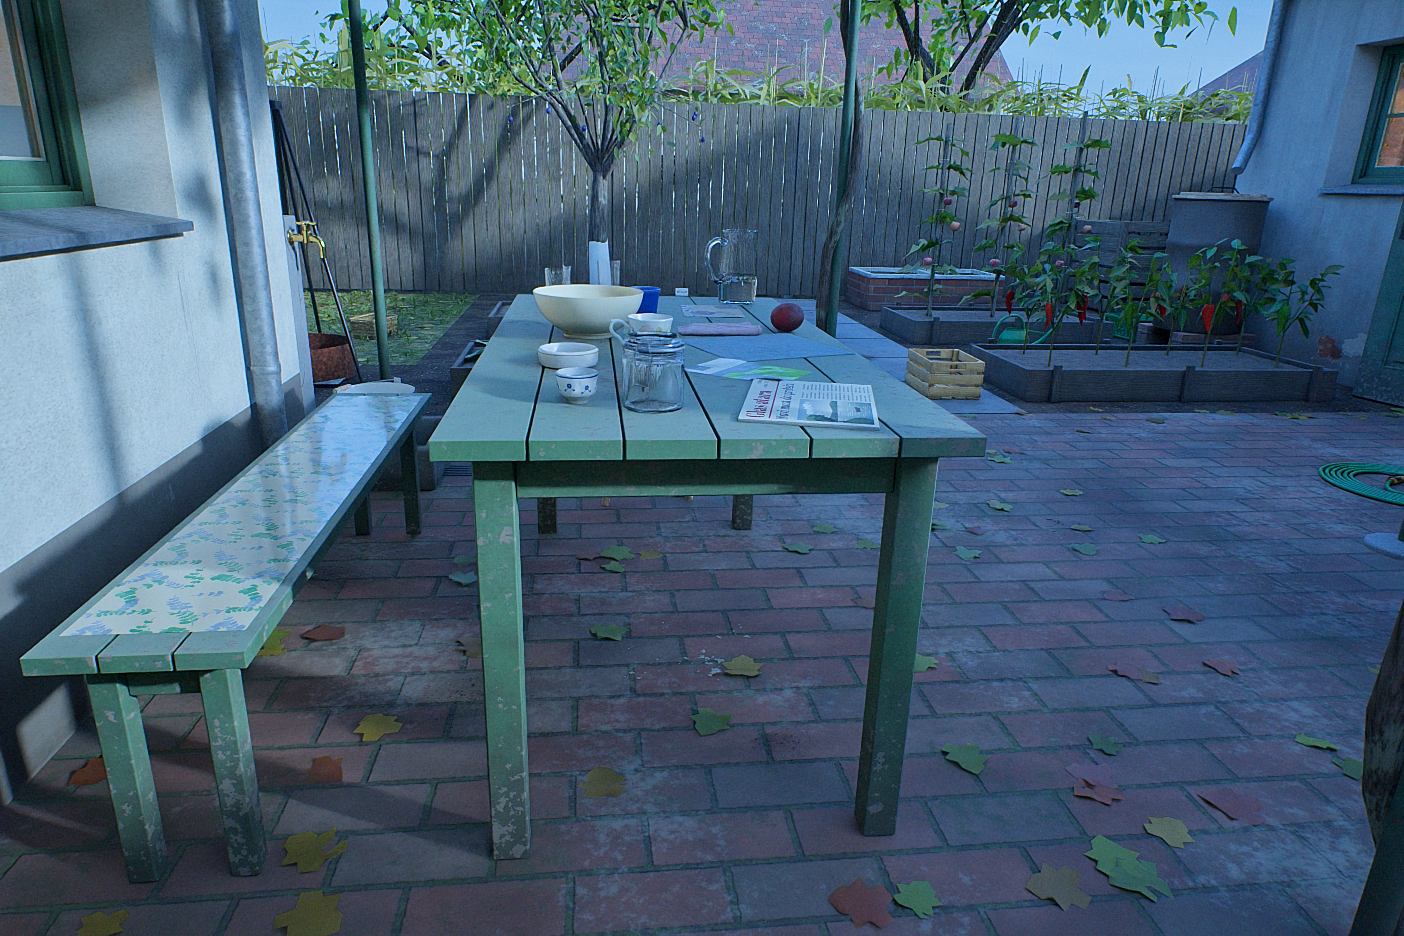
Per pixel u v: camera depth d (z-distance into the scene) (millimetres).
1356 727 1916
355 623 2236
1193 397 4911
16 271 1610
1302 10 5755
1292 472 3694
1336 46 5498
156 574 1476
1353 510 3261
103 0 2085
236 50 2409
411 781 1660
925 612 2381
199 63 2381
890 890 1435
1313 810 1652
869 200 8654
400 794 1625
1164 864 1508
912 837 1554
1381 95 5423
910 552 1386
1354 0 5365
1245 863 1515
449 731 1813
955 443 1282
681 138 8275
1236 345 5709
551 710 1894
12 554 1590
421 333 6339
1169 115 10254
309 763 1702
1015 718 1913
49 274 1708
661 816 1587
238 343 2625
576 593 2432
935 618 2349
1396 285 4875
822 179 8541
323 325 6553
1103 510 3187
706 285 8722
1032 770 1743
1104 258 8371
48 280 1705
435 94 7909
